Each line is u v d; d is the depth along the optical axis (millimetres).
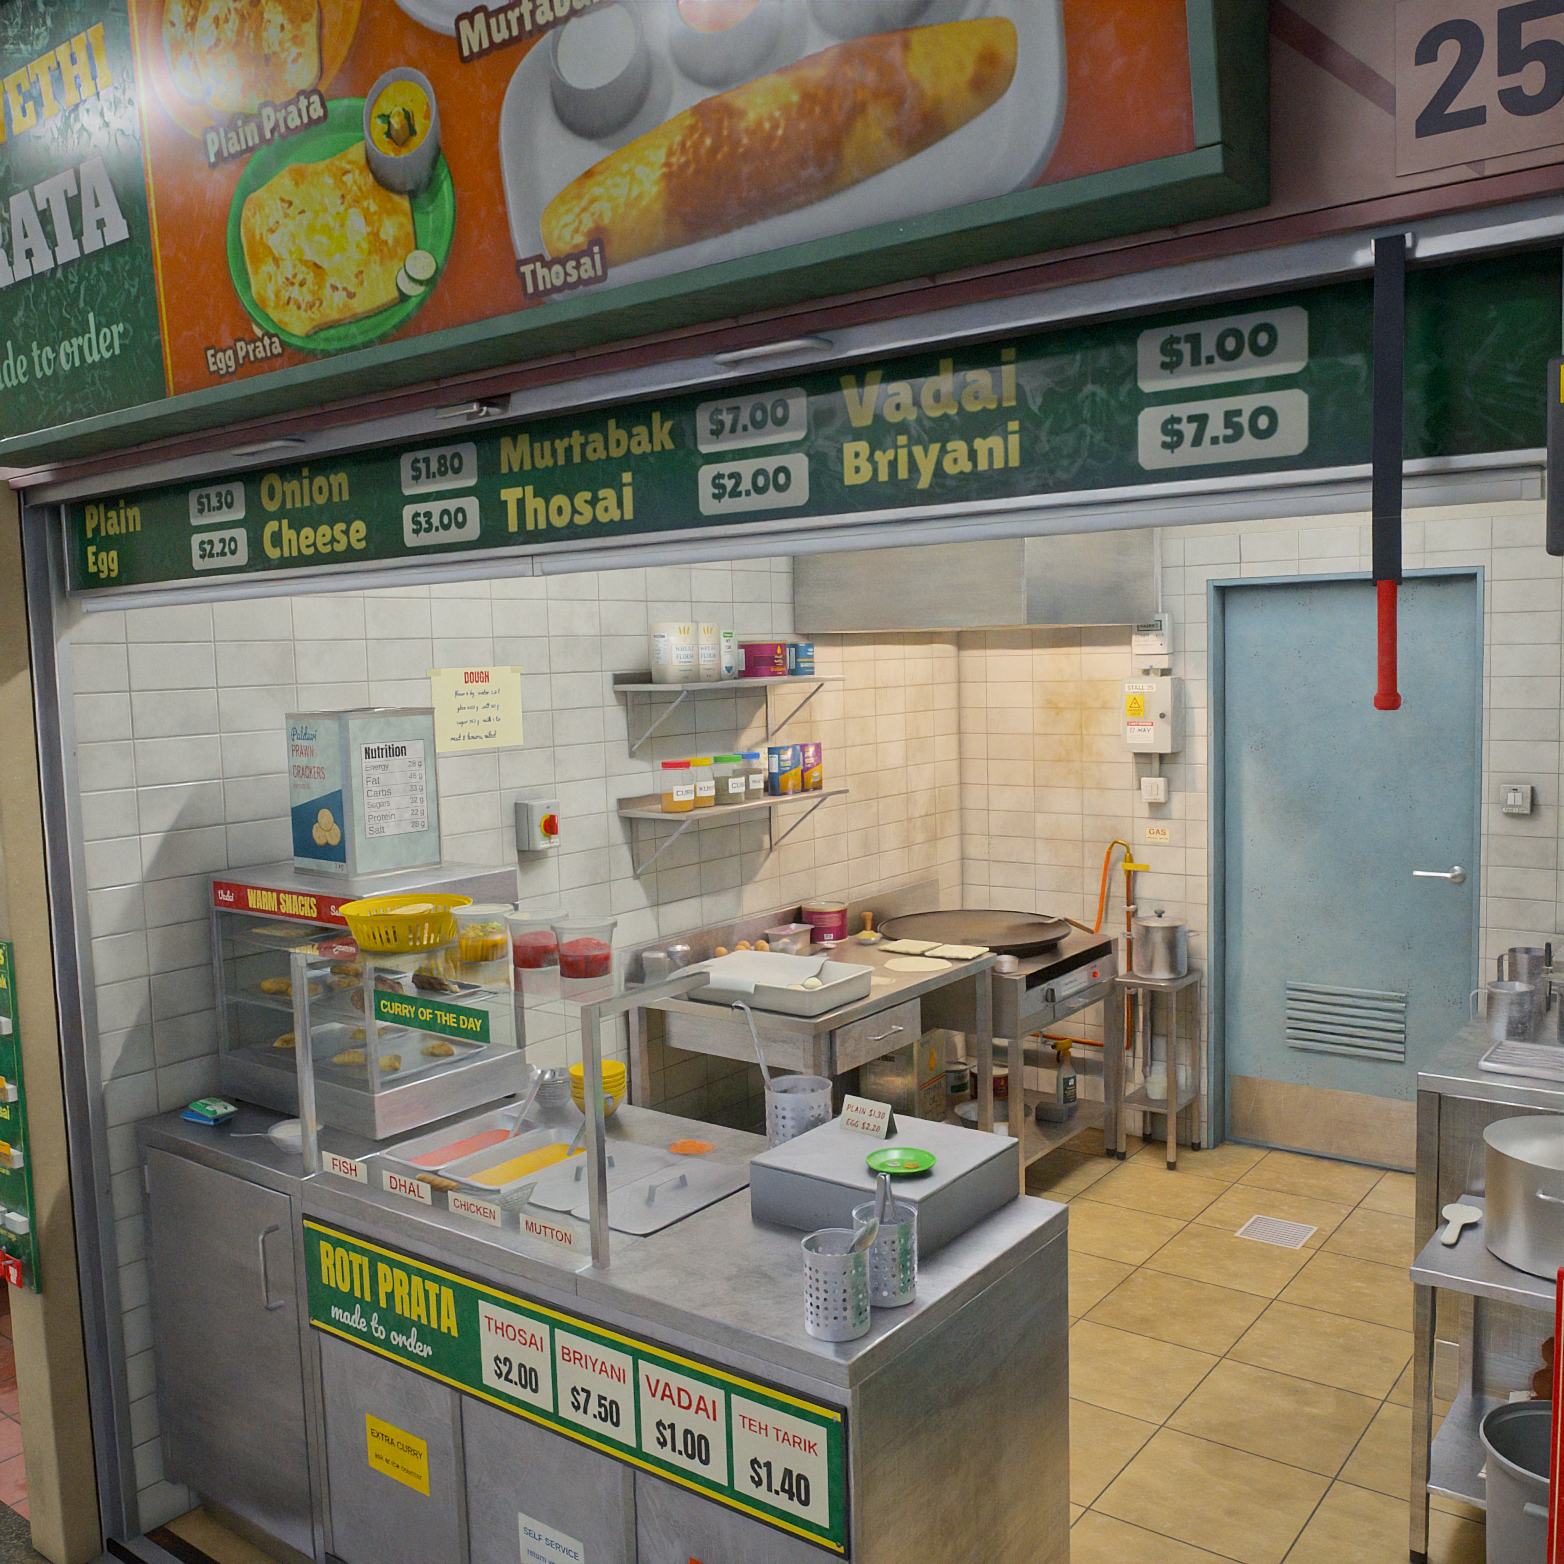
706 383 1746
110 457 2539
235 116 1925
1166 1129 5312
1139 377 1485
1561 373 1075
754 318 1655
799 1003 3819
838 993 3898
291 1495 2778
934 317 1548
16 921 2810
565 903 4003
